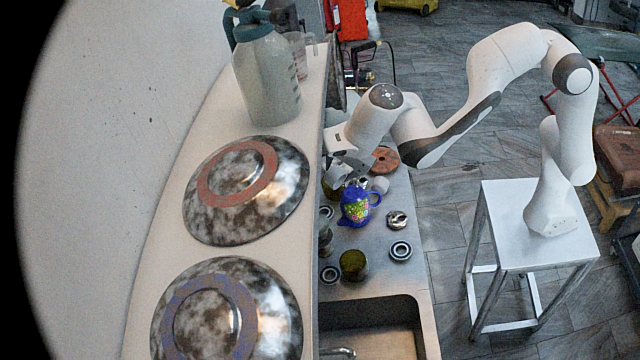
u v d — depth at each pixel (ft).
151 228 1.607
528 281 5.783
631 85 10.929
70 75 0.935
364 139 2.440
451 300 6.108
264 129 2.094
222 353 1.048
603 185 6.516
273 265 1.446
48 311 0.713
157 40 1.706
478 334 5.232
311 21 9.622
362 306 3.322
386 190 3.952
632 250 5.769
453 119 2.316
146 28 1.552
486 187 4.290
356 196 3.500
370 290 3.249
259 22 1.662
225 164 1.675
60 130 0.907
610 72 11.527
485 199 4.183
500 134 9.038
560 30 7.340
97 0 1.010
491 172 8.136
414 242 3.583
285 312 1.225
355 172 2.920
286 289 1.322
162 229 1.600
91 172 1.145
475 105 2.259
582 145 2.757
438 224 7.246
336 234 3.699
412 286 3.255
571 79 2.093
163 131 1.859
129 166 1.479
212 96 2.474
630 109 9.831
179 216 1.656
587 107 2.510
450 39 13.146
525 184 4.287
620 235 5.907
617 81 11.068
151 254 1.491
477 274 6.036
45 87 0.769
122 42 1.327
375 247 3.569
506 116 9.558
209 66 2.555
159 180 1.792
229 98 2.412
